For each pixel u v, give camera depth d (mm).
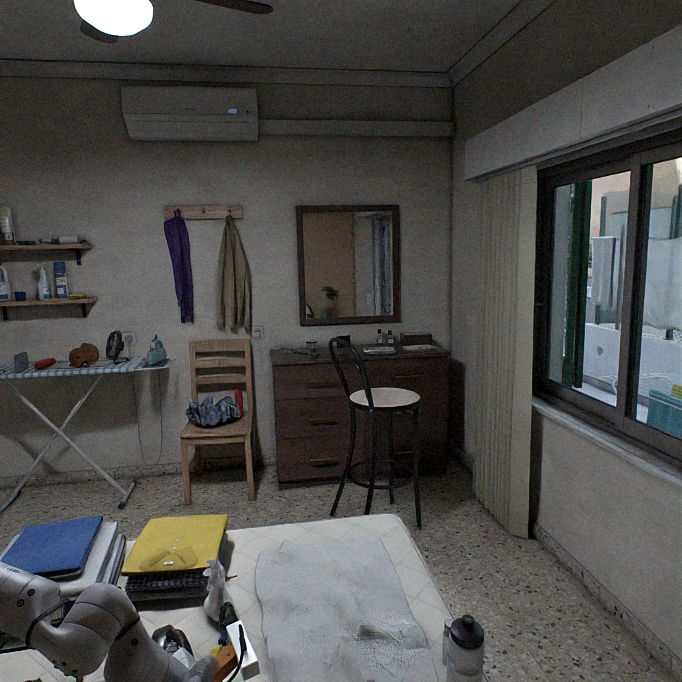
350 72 3426
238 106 3205
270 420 3747
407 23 2734
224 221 3487
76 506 3232
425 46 3048
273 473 3646
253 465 3667
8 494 3421
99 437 3572
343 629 1299
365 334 3763
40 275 3261
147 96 3115
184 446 3157
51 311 3399
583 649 1983
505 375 2734
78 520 1605
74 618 652
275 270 3590
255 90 3215
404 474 3522
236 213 3473
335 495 3292
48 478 3547
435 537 2782
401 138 3591
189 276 3444
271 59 3191
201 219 3462
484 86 3116
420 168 3644
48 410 3491
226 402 3319
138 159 3344
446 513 3032
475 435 3160
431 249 3745
